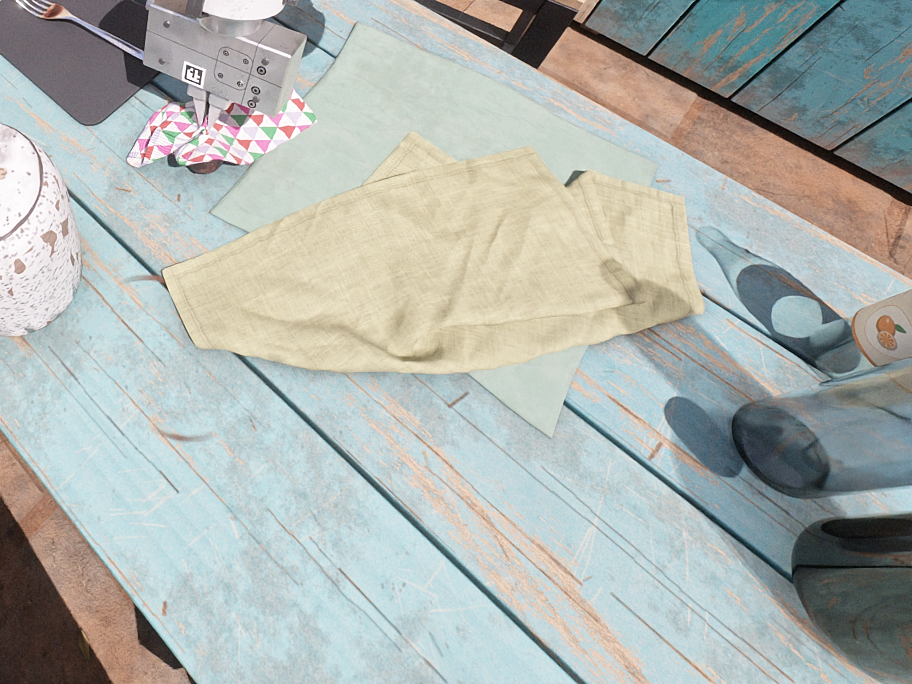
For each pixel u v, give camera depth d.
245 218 0.614
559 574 0.452
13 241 0.448
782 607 0.436
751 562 0.450
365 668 0.429
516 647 0.431
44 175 0.476
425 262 0.577
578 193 0.603
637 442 0.494
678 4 1.401
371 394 0.523
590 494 0.477
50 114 0.696
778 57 1.326
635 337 0.537
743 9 1.317
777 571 0.448
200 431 0.514
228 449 0.506
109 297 0.579
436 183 0.623
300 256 0.588
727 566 0.449
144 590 0.459
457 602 0.446
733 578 0.446
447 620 0.441
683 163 0.625
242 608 0.450
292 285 0.574
